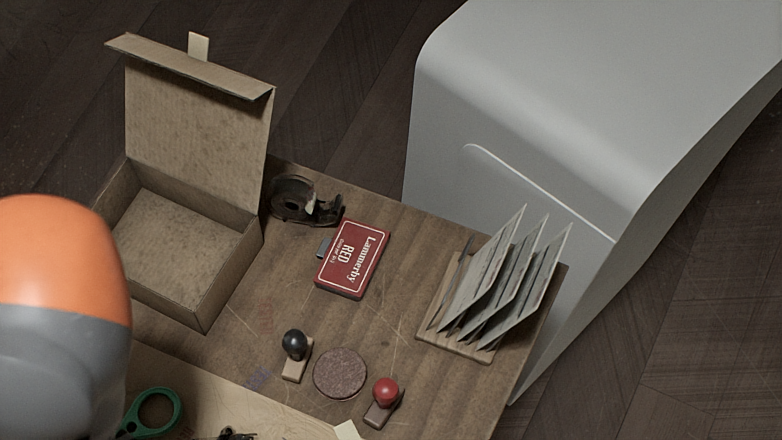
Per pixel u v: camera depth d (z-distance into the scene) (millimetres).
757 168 1760
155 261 937
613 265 1143
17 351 441
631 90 892
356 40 2039
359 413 845
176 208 955
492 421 820
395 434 832
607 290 1417
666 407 1634
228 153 822
